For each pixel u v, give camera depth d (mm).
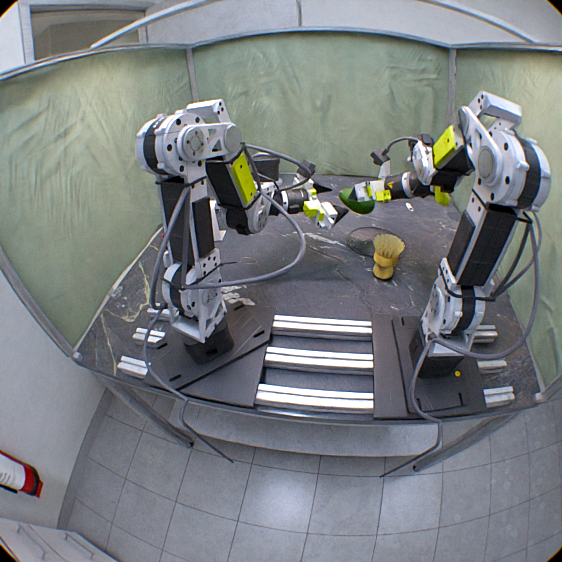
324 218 597
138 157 299
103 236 681
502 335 509
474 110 221
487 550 470
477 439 554
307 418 453
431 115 913
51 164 439
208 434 958
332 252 778
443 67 744
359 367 479
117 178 691
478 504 700
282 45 832
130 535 706
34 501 512
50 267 485
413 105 910
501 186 201
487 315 560
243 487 968
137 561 594
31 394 738
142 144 286
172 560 644
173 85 862
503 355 241
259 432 962
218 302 456
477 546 515
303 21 1066
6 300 657
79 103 458
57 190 480
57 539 384
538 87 298
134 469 995
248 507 894
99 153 594
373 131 1036
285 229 882
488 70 493
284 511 876
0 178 293
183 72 892
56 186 474
